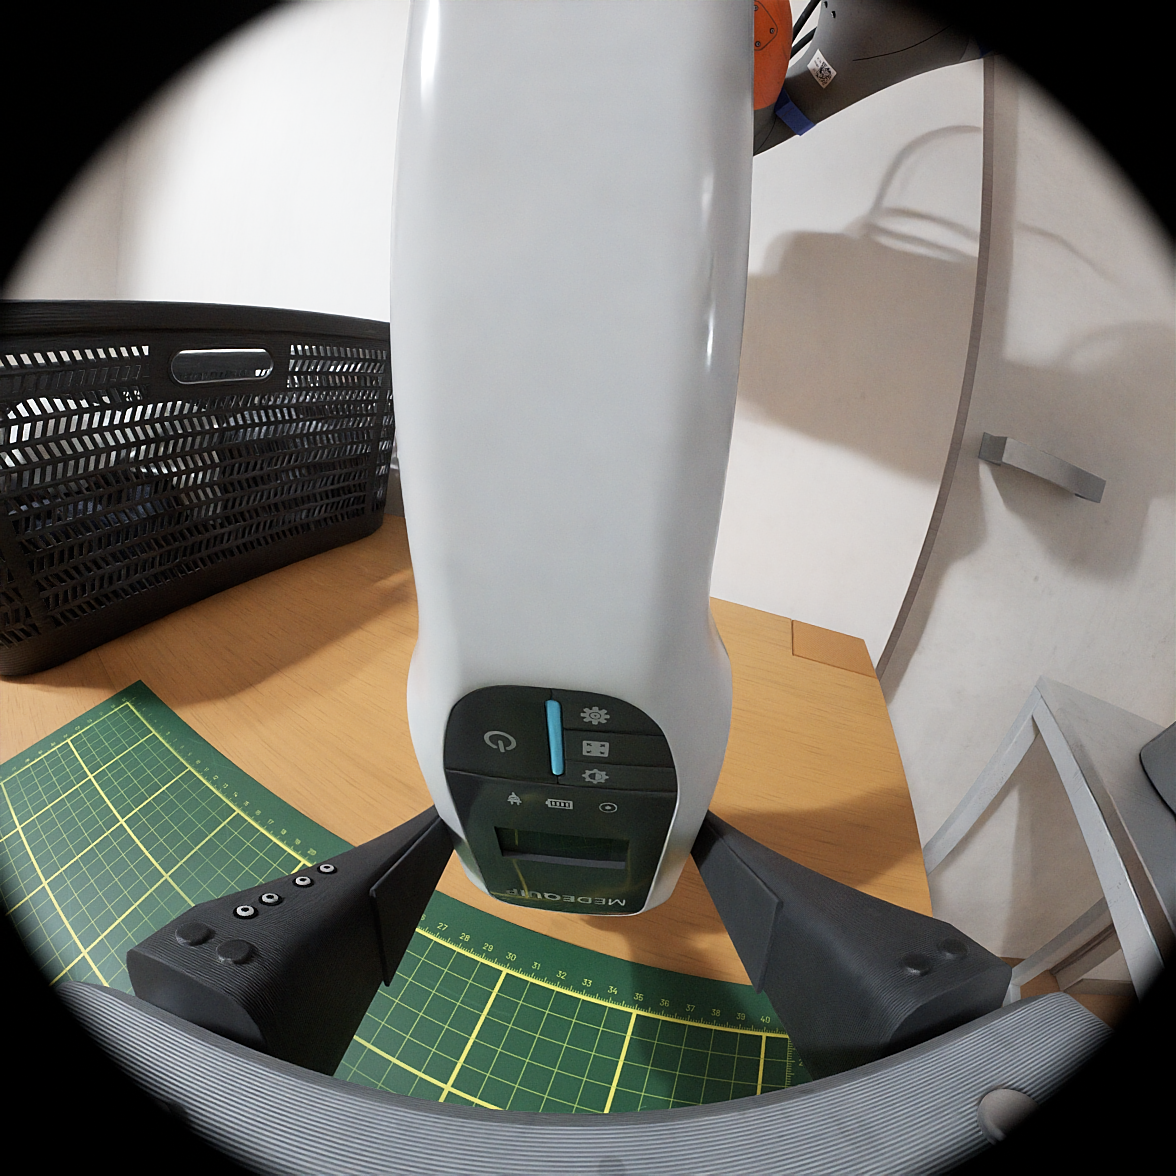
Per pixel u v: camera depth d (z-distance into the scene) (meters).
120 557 0.226
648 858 0.092
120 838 0.113
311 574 0.407
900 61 0.116
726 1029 0.107
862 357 0.362
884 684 0.541
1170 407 0.245
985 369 0.360
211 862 0.126
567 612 0.055
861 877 0.172
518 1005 0.112
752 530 0.472
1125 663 0.363
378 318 0.556
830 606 0.465
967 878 0.571
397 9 0.314
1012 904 0.542
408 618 0.357
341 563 0.442
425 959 0.122
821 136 0.276
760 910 0.064
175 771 0.159
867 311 0.342
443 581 0.054
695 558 0.052
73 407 0.217
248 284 0.646
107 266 0.939
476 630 0.057
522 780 0.079
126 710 0.179
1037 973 0.378
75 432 0.162
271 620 0.316
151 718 0.182
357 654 0.297
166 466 0.245
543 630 0.056
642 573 0.052
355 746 0.218
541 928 0.145
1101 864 0.166
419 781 0.206
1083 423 0.318
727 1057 0.097
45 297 0.747
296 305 0.611
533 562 0.052
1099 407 0.300
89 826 0.108
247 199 0.571
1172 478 0.269
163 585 0.272
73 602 0.191
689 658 0.061
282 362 0.314
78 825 0.105
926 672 0.510
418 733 0.079
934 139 0.228
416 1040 0.092
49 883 0.077
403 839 0.077
